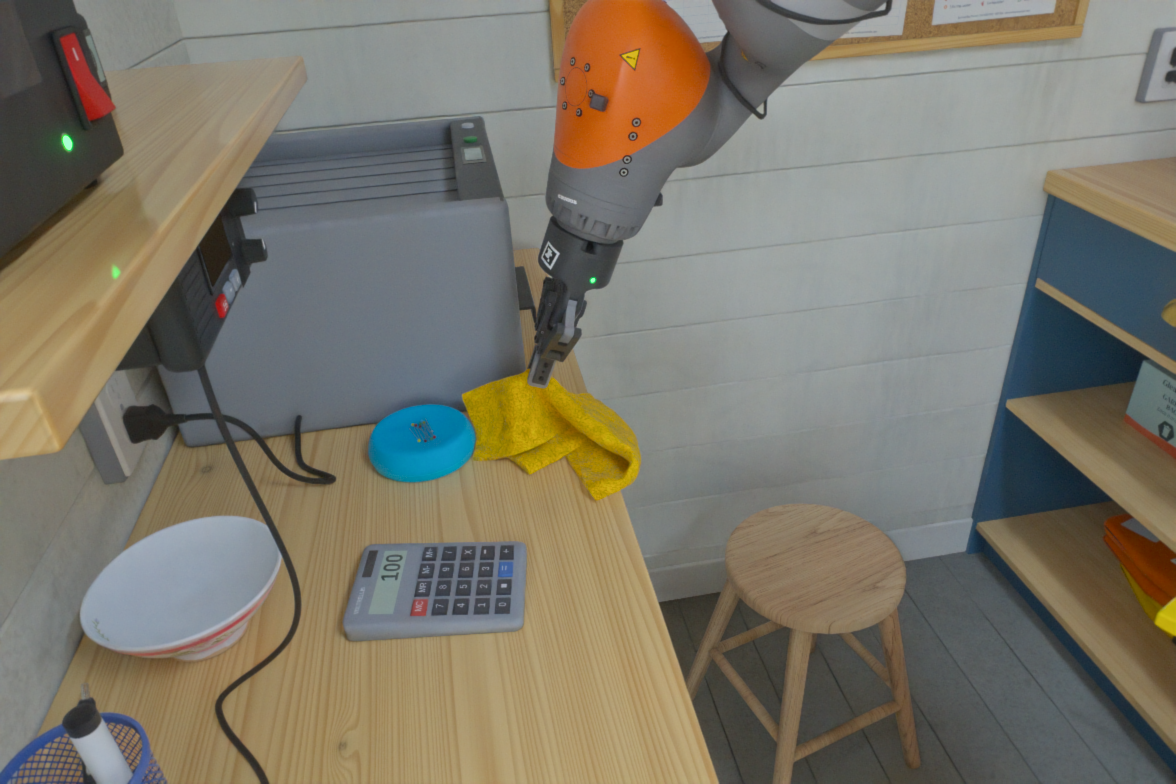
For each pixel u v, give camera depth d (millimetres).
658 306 1544
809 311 1606
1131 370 1795
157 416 782
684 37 680
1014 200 1560
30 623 629
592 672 635
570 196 742
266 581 681
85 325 265
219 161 436
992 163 1514
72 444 727
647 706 606
